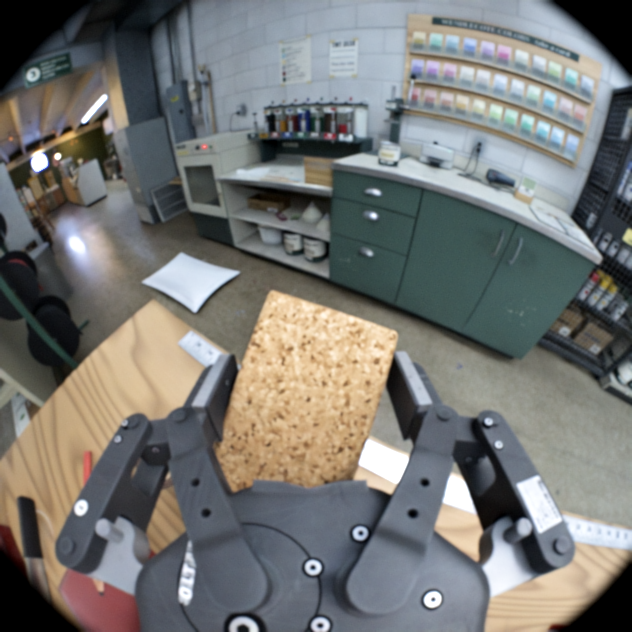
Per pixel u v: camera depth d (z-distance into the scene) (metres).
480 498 0.058
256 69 1.370
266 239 1.984
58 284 1.623
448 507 0.178
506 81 0.719
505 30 0.488
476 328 1.273
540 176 0.987
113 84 1.422
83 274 2.081
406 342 1.443
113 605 0.078
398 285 1.408
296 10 0.878
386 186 1.055
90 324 1.533
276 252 1.929
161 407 0.250
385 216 1.167
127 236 2.648
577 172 0.804
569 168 0.827
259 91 1.524
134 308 1.657
